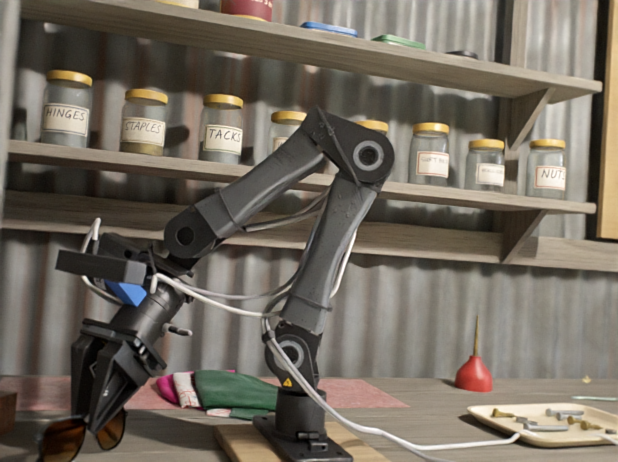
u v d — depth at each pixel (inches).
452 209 59.27
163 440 33.58
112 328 30.88
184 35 47.62
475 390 51.58
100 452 31.06
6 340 47.52
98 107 49.82
